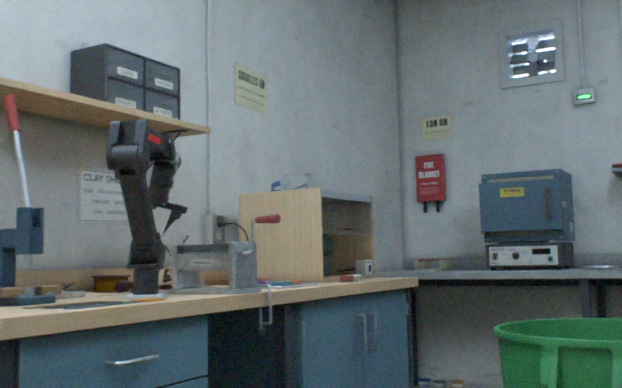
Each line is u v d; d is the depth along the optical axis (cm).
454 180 426.0
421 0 446.4
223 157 279.5
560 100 398.7
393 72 444.4
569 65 397.8
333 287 221.1
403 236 439.3
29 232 152.9
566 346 165.2
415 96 443.1
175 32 259.0
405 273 371.3
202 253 184.6
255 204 264.7
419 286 431.7
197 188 263.7
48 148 204.7
